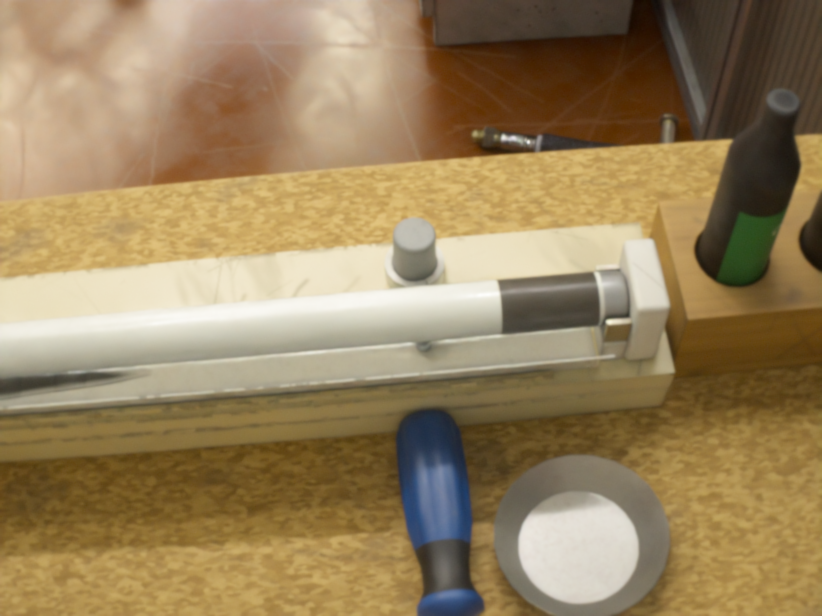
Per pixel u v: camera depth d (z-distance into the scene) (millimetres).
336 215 694
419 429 588
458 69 1818
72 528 598
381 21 1876
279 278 629
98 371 602
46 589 581
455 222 688
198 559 588
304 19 1884
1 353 565
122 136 1772
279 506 602
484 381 590
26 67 1856
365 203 697
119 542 594
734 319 585
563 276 577
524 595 557
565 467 595
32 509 604
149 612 574
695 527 588
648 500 583
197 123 1779
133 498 606
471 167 709
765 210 540
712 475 602
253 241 686
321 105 1789
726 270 584
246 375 599
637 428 618
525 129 1754
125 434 600
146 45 1868
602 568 578
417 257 598
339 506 601
